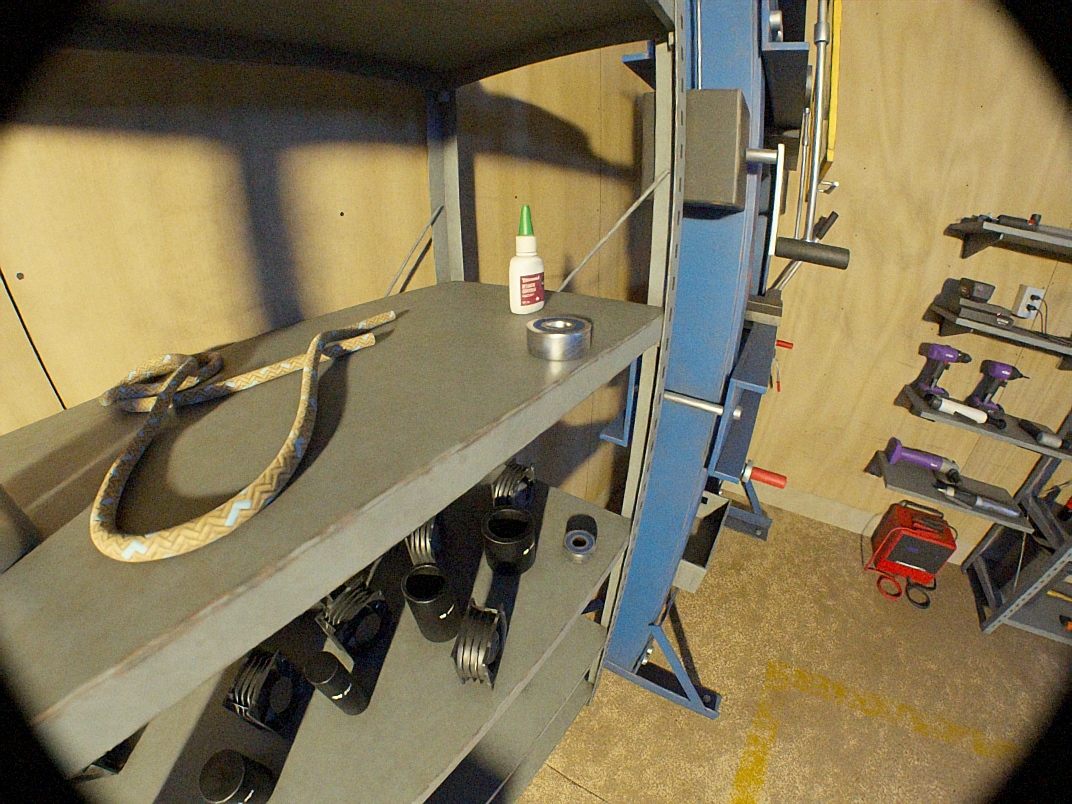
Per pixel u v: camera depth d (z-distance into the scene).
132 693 0.067
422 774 0.265
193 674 0.085
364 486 0.155
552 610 0.459
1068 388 0.737
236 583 0.102
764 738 0.798
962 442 1.069
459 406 0.222
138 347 0.289
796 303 1.373
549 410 0.252
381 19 0.279
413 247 0.553
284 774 0.239
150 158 0.243
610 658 1.055
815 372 1.422
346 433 0.194
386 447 0.183
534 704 0.622
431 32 0.326
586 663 0.705
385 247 0.540
